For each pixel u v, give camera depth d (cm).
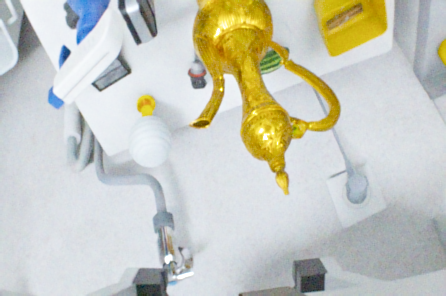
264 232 70.1
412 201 66.5
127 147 79.1
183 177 79.3
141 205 78.0
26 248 78.3
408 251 62.3
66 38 59.4
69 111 88.3
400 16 79.0
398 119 75.5
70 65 37.7
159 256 63.7
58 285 72.5
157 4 60.0
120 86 68.8
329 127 48.0
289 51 70.1
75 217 79.8
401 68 81.6
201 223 73.5
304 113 80.9
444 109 73.1
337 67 78.2
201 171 79.1
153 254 72.2
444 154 69.4
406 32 78.6
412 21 74.1
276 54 69.4
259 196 73.8
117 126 74.8
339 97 81.1
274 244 68.6
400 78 80.3
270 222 70.8
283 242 68.4
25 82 107.5
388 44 76.9
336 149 75.2
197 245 71.4
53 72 106.0
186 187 78.0
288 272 65.5
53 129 94.3
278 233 69.4
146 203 78.0
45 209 82.5
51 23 56.7
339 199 68.9
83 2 41.8
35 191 85.7
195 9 62.3
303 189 72.6
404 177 69.2
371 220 66.7
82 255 74.9
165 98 73.2
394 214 66.2
